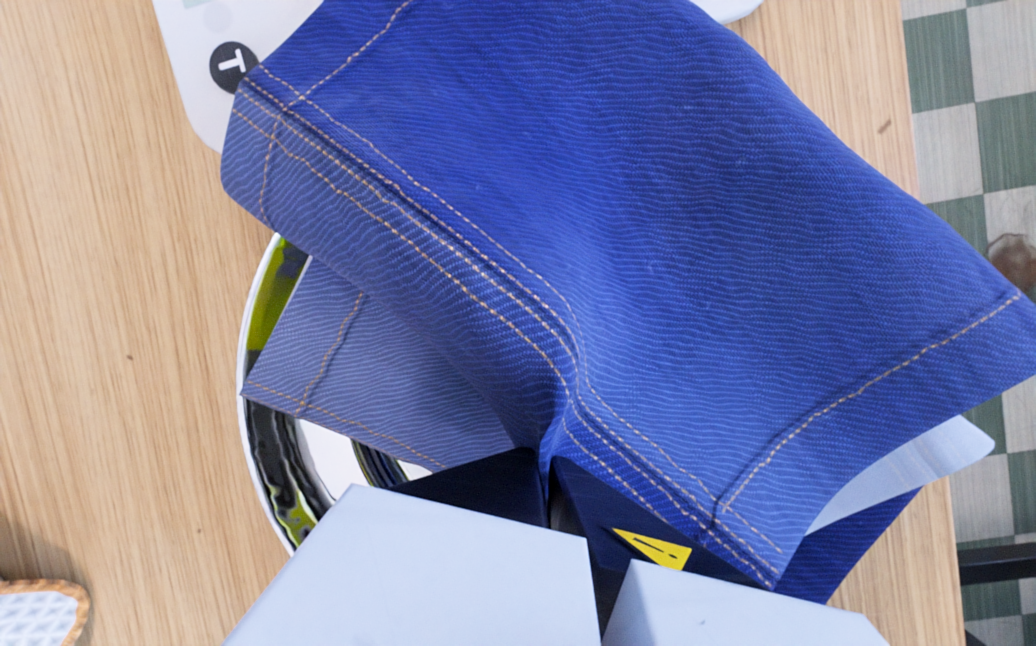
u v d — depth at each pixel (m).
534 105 0.124
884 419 0.120
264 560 0.173
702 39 0.116
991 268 0.113
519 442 0.105
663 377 0.123
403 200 0.100
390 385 0.159
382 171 0.103
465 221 0.101
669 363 0.124
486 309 0.094
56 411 0.172
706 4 0.134
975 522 1.059
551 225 0.114
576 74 0.123
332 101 0.116
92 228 0.166
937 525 0.162
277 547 0.173
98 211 0.165
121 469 0.173
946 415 0.117
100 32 0.160
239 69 0.139
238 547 0.173
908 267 0.113
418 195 0.102
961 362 0.114
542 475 0.086
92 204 0.165
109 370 0.170
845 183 0.112
